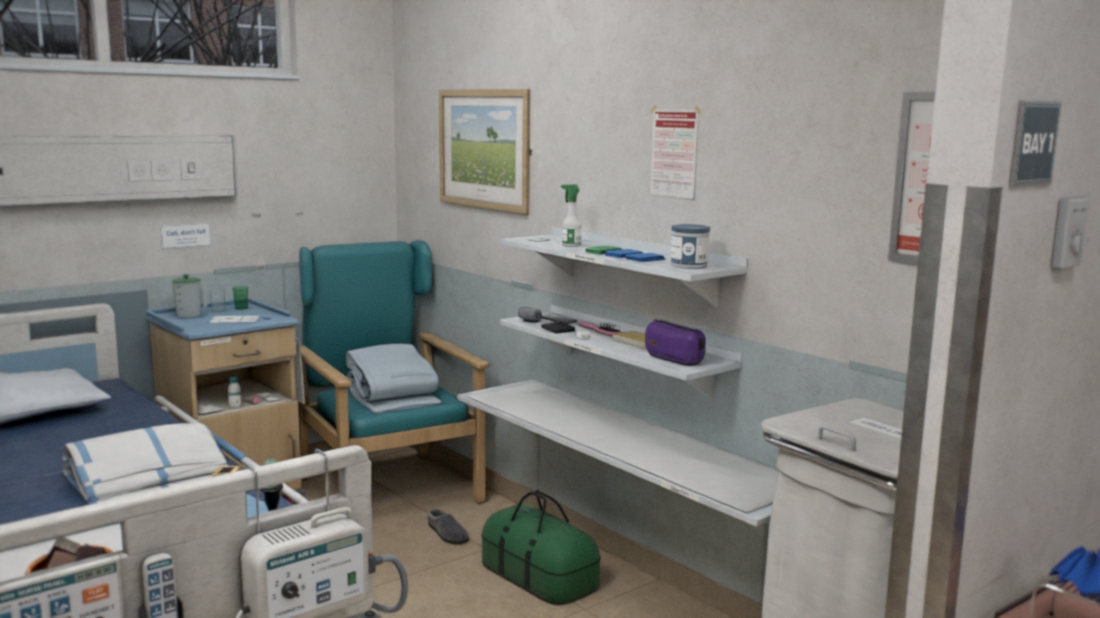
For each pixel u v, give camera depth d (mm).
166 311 4167
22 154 3742
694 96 3264
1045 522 2121
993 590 2015
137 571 2040
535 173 3979
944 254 1802
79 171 3876
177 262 4252
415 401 4200
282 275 4567
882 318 2811
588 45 3639
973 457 1859
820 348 2991
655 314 3534
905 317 2754
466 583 3629
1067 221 1885
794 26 2925
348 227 4738
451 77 4366
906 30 2649
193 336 3785
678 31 3285
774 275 3094
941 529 1874
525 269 4111
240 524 2167
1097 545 2332
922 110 2635
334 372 4010
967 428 1820
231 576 2176
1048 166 1826
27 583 1893
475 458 4315
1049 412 2037
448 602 3489
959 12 1727
